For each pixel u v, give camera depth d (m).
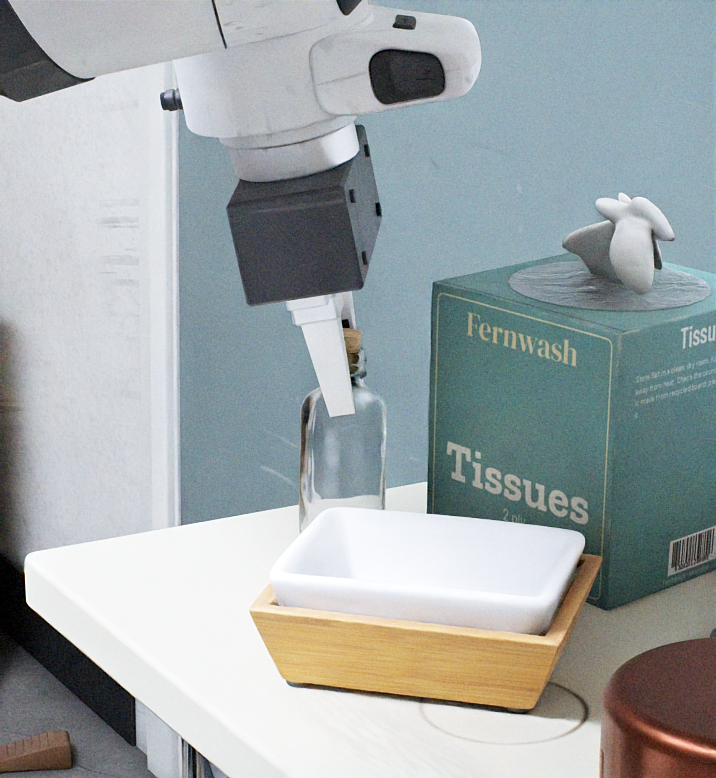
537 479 1.016
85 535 2.594
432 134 1.859
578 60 1.675
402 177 1.907
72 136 2.482
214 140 2.194
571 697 0.912
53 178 2.542
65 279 2.548
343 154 0.998
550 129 1.716
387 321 1.959
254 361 2.181
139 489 2.447
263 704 0.900
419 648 0.889
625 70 1.628
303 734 0.874
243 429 2.219
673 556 1.023
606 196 1.667
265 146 0.984
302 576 0.899
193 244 2.262
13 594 2.805
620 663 0.945
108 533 2.536
